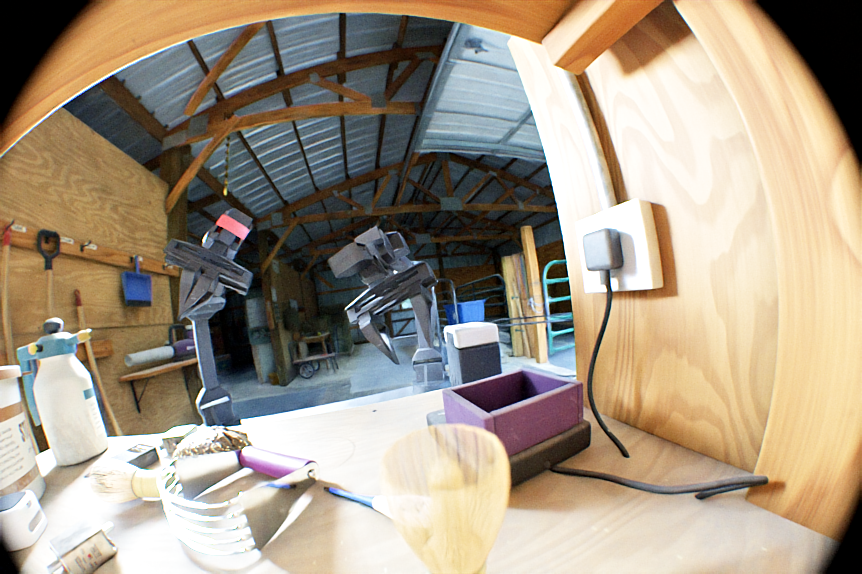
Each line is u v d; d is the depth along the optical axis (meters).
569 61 0.152
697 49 0.075
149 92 0.986
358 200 5.570
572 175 0.264
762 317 0.103
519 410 0.192
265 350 4.594
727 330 0.133
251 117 1.600
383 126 3.164
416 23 1.632
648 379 0.216
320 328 5.700
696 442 0.160
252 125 1.614
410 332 9.558
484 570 0.097
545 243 7.335
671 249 0.173
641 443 0.205
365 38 1.648
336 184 4.206
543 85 0.252
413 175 5.533
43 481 0.120
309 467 0.231
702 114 0.103
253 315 4.408
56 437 0.181
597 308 0.274
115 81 0.655
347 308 0.394
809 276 0.054
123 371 1.006
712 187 0.121
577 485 0.181
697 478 0.133
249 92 1.561
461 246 9.959
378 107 1.856
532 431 0.198
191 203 2.650
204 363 0.580
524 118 2.028
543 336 3.367
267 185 3.314
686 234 0.155
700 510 0.106
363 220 6.692
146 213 1.240
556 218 6.587
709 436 0.148
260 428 0.394
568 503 0.164
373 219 6.755
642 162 0.175
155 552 0.116
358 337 9.222
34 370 0.185
